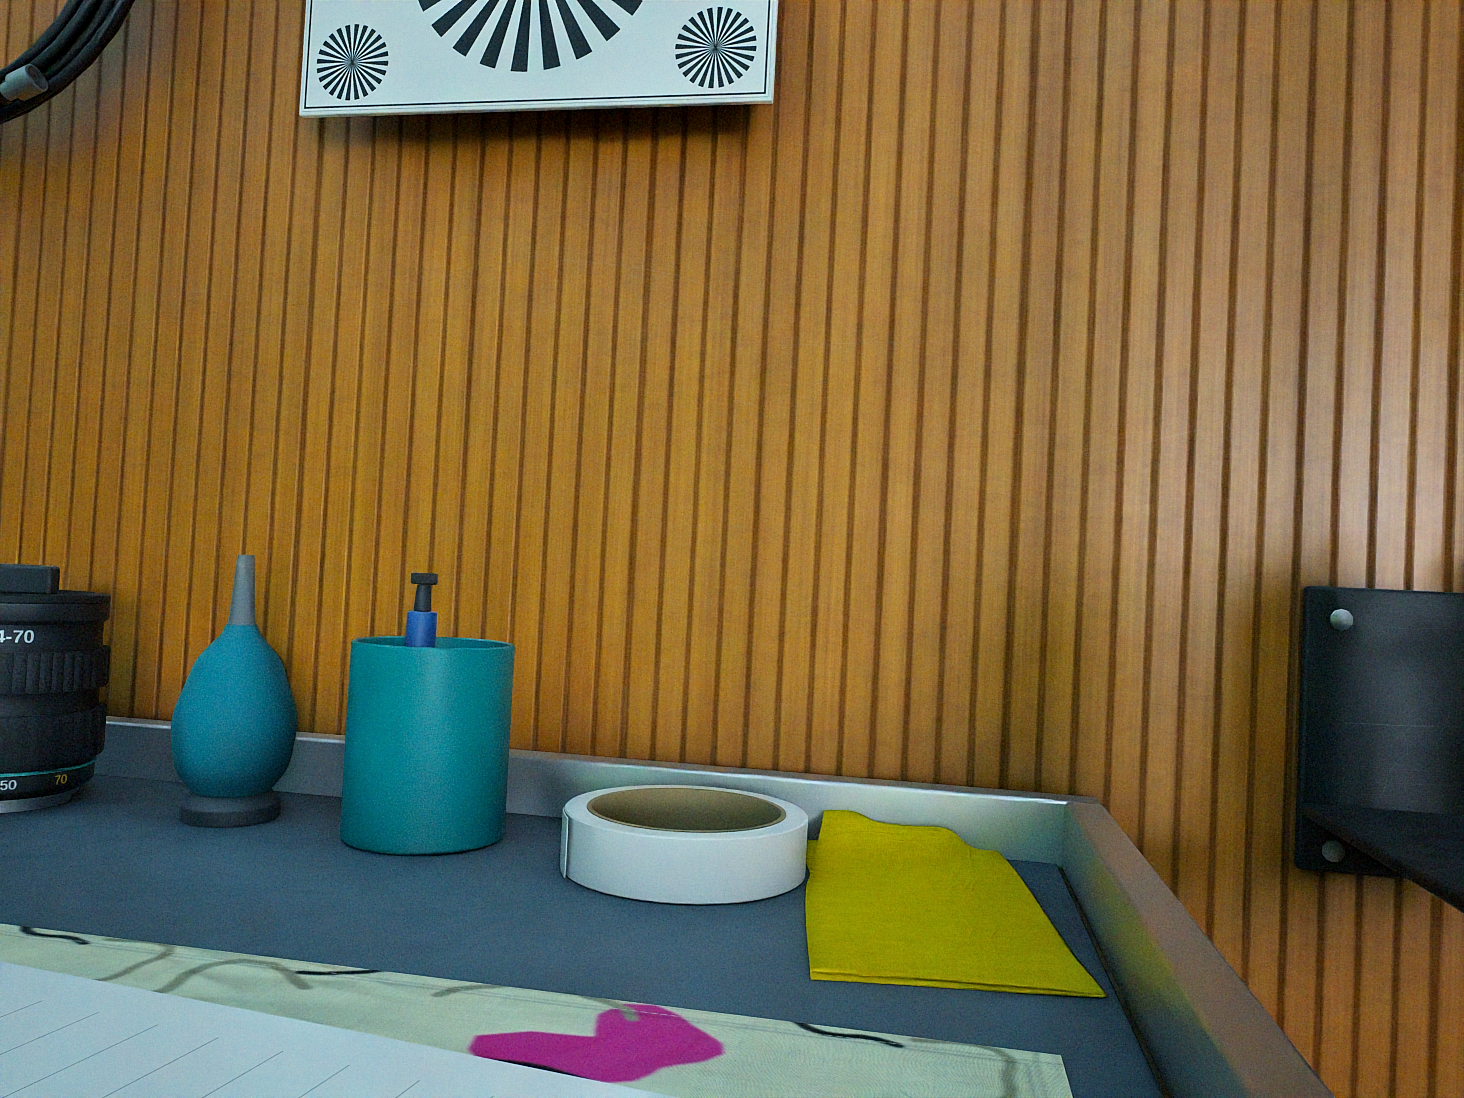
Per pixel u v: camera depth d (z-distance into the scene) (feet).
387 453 1.936
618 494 1.856
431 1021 0.931
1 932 1.091
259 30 2.014
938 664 1.749
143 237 2.042
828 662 1.781
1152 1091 0.873
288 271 1.985
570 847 1.386
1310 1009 1.632
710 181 1.848
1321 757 1.624
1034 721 1.719
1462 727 1.591
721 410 1.829
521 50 1.785
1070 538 1.720
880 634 1.768
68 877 1.291
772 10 1.713
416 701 1.458
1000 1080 0.873
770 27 1.711
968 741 1.736
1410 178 1.650
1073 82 1.745
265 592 1.969
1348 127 1.668
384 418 1.940
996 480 1.744
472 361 1.914
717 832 1.338
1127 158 1.726
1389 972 1.615
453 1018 0.939
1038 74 1.756
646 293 1.861
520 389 1.896
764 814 1.532
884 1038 0.942
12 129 2.103
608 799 1.525
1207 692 1.675
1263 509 1.670
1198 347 1.696
